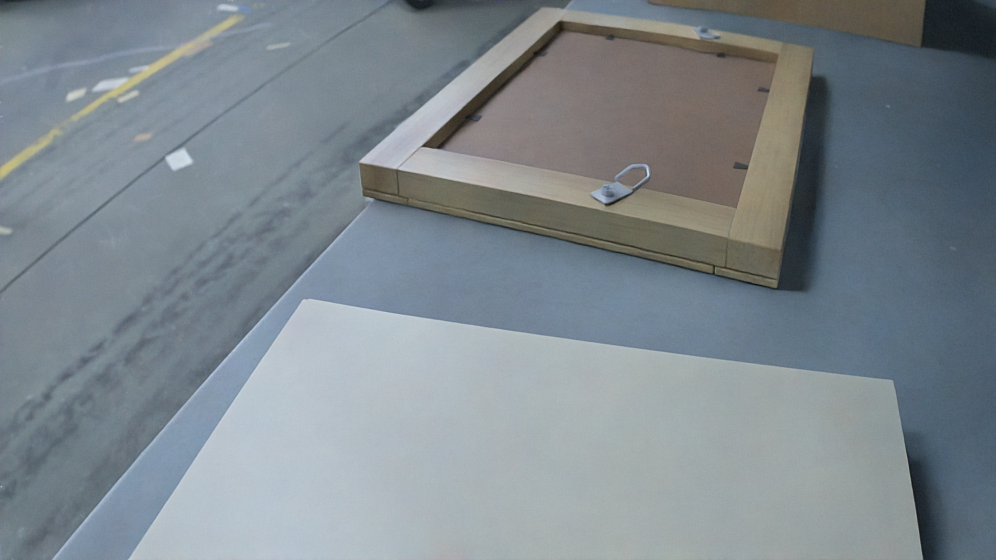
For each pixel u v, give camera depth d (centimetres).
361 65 152.2
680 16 77.3
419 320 35.3
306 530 26.1
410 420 30.3
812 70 65.0
